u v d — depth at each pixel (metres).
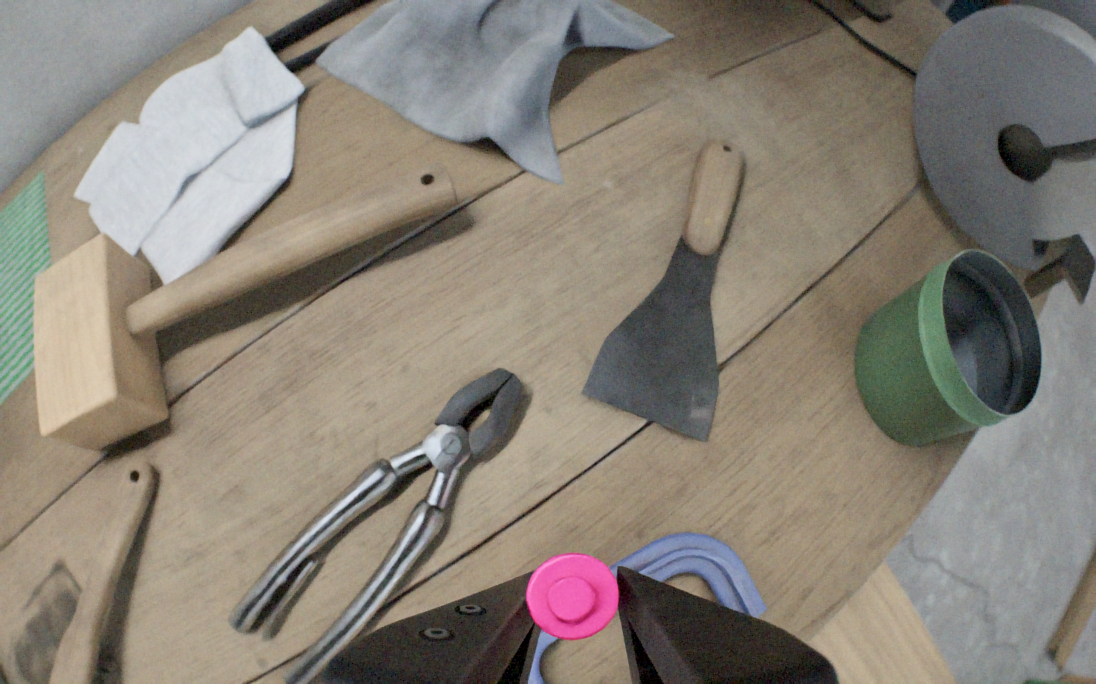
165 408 0.281
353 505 0.264
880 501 0.290
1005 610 1.004
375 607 0.249
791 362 0.318
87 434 0.244
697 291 0.320
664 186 0.353
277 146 0.349
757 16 0.428
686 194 0.352
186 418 0.287
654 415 0.295
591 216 0.343
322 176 0.345
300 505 0.276
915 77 0.410
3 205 0.332
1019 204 0.263
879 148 0.384
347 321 0.313
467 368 0.307
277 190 0.340
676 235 0.342
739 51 0.407
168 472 0.275
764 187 0.359
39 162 0.348
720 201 0.332
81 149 0.352
